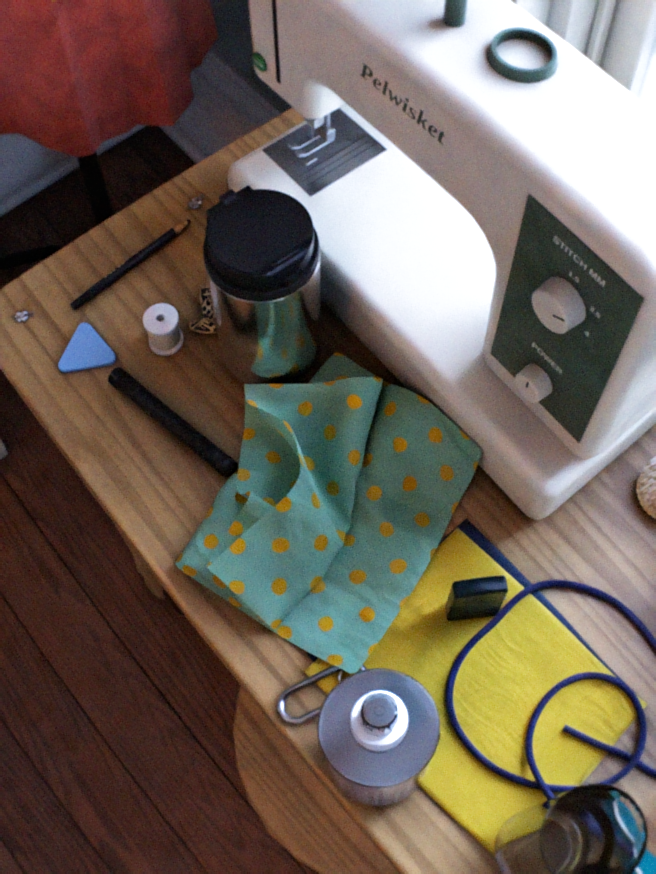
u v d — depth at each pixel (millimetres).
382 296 804
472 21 628
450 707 726
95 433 828
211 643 756
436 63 611
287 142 871
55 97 1012
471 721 727
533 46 619
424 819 698
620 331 597
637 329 586
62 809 1397
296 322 759
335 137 873
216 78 1631
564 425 724
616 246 558
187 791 1411
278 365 801
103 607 1529
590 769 709
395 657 748
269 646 754
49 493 1608
